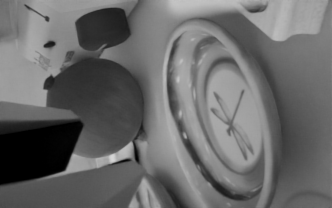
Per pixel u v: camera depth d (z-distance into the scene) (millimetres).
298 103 158
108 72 306
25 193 68
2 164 92
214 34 161
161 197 289
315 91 147
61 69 432
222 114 201
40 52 297
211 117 212
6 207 55
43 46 263
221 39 157
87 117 294
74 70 309
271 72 170
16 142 93
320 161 152
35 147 100
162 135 313
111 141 306
